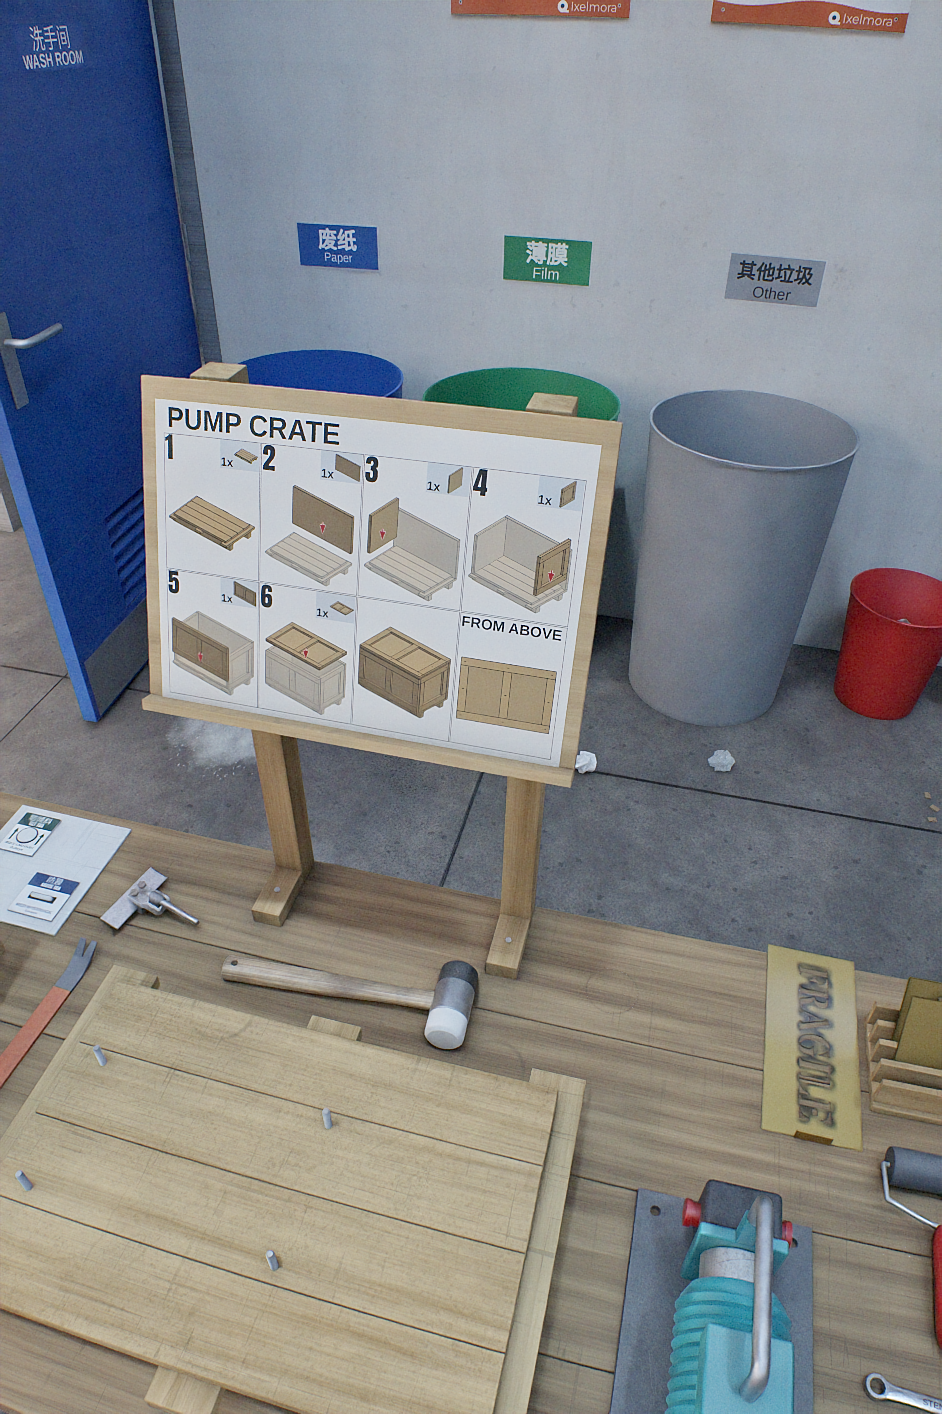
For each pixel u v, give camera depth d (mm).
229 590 891
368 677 887
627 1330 832
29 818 1345
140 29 2166
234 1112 923
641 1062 1061
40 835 1319
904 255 2128
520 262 2360
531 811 1073
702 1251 820
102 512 2359
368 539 841
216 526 872
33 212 1917
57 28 1879
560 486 785
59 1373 799
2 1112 996
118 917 1199
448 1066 969
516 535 808
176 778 2327
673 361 2419
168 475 866
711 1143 984
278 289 2564
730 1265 788
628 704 2591
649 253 2272
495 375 2508
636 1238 898
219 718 924
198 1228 832
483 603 835
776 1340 695
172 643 926
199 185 2437
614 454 766
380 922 1218
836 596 2710
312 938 1195
